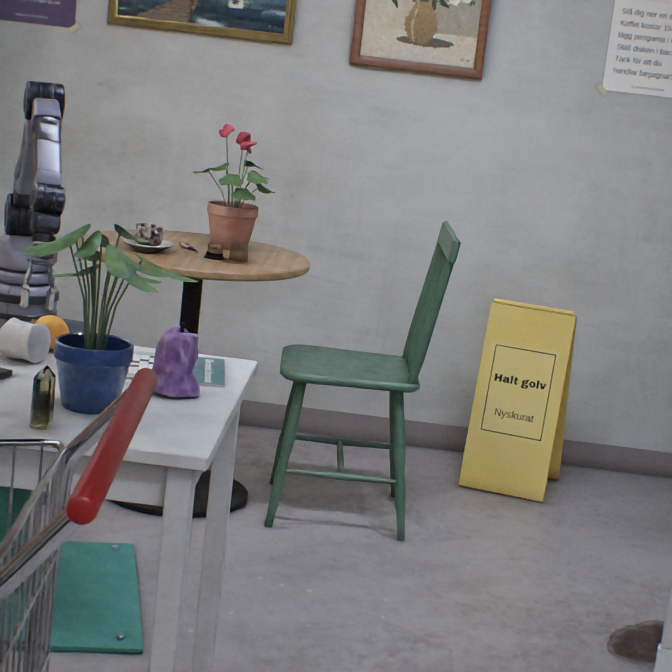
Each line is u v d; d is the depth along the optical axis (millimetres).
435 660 3405
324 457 4889
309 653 3364
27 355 2663
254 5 4873
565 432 5106
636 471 5119
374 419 5134
